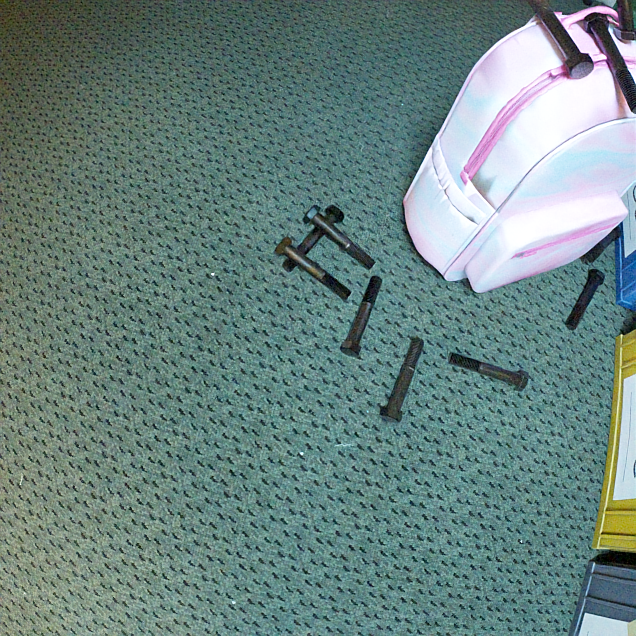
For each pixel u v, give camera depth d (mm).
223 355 749
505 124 493
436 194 655
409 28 1016
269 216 828
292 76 938
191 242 806
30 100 901
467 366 744
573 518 688
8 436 684
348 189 854
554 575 656
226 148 870
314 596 641
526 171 505
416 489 699
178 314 766
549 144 466
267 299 781
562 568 660
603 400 755
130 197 829
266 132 886
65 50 954
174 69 934
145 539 653
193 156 861
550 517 689
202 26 984
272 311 775
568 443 729
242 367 745
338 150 880
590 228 638
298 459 706
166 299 772
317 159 871
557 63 433
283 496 687
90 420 704
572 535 679
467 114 554
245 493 686
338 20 1009
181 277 785
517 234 605
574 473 713
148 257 794
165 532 659
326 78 941
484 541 675
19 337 737
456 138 595
